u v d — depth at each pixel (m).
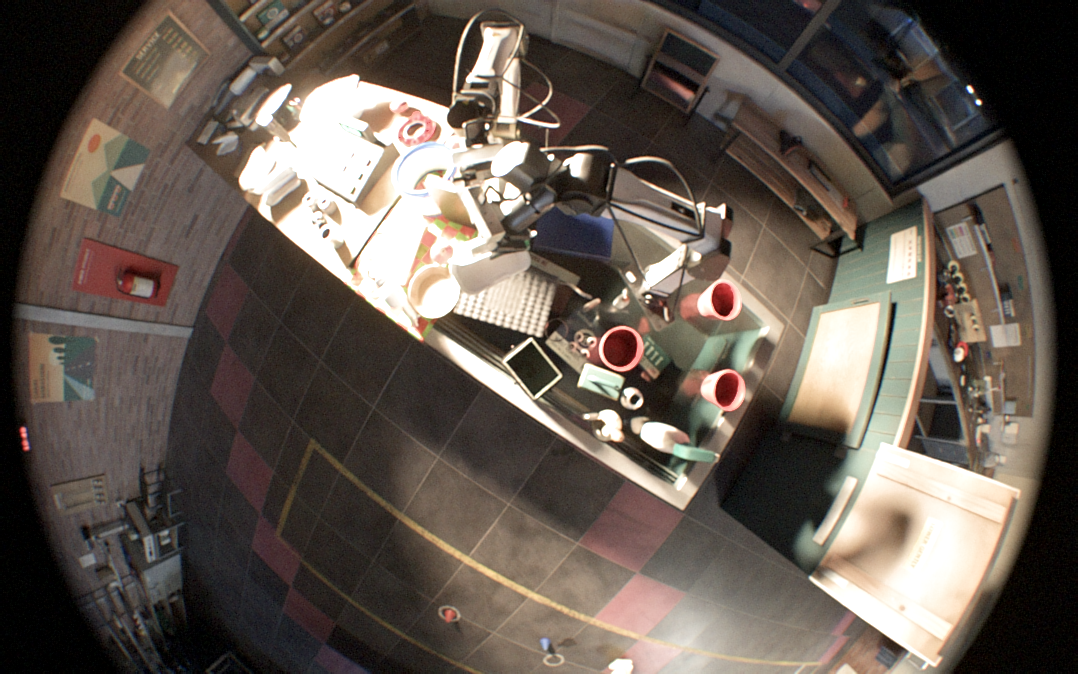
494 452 1.818
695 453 0.621
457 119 0.459
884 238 1.233
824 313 1.587
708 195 1.862
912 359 0.830
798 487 1.266
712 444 0.870
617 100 1.893
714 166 1.870
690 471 0.869
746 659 1.716
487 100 0.501
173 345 1.692
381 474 1.817
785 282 1.837
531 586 1.784
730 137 1.691
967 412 0.885
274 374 1.845
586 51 1.883
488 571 1.789
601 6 1.365
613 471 1.808
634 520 1.795
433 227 0.898
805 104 1.125
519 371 0.880
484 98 0.499
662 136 1.880
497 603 1.780
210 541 1.796
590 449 0.873
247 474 1.821
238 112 0.810
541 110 1.892
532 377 0.879
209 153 0.937
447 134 0.911
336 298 1.857
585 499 1.804
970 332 0.768
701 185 1.864
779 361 1.819
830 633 1.690
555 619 1.772
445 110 0.915
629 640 1.756
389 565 1.794
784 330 1.826
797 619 1.724
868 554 0.633
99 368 0.817
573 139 1.881
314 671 1.739
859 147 1.075
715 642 1.739
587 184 0.398
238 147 0.931
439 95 1.901
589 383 0.864
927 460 0.562
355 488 1.815
